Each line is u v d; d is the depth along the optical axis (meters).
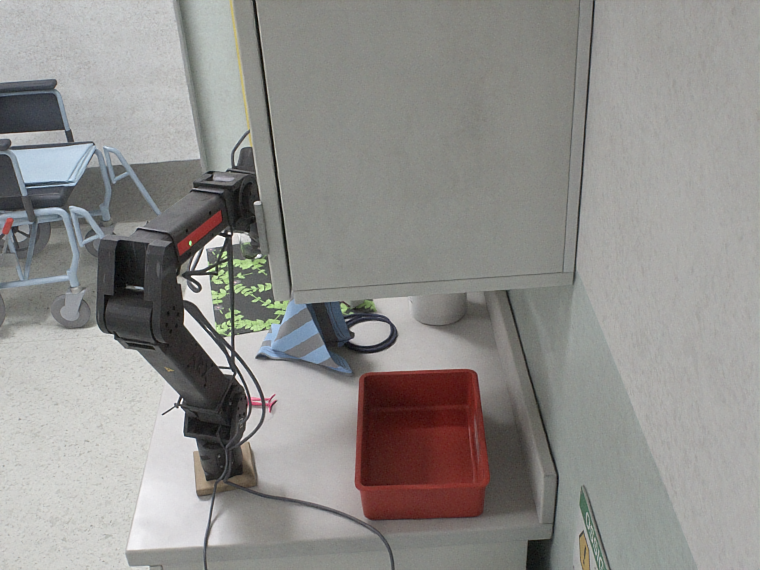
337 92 0.883
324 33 0.850
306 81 0.876
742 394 0.562
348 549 1.254
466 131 0.911
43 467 2.708
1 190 2.956
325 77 0.874
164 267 1.036
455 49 0.863
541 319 1.244
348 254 0.987
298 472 1.351
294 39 0.852
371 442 1.389
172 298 1.063
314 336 1.520
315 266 0.994
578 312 1.011
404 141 0.915
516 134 0.915
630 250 0.789
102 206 3.532
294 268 0.995
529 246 0.989
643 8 0.701
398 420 1.426
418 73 0.875
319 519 1.273
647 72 0.704
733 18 0.533
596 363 0.943
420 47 0.861
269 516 1.283
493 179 0.942
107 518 2.526
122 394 2.967
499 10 0.843
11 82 3.292
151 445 1.417
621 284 0.825
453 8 0.841
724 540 0.608
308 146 0.914
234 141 3.801
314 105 0.890
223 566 1.273
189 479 1.352
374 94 0.886
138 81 3.559
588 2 0.842
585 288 0.969
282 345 1.561
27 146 3.361
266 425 1.440
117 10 3.399
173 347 1.114
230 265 1.234
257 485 1.334
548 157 0.930
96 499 2.588
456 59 0.869
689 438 0.667
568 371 1.088
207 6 3.481
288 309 1.536
